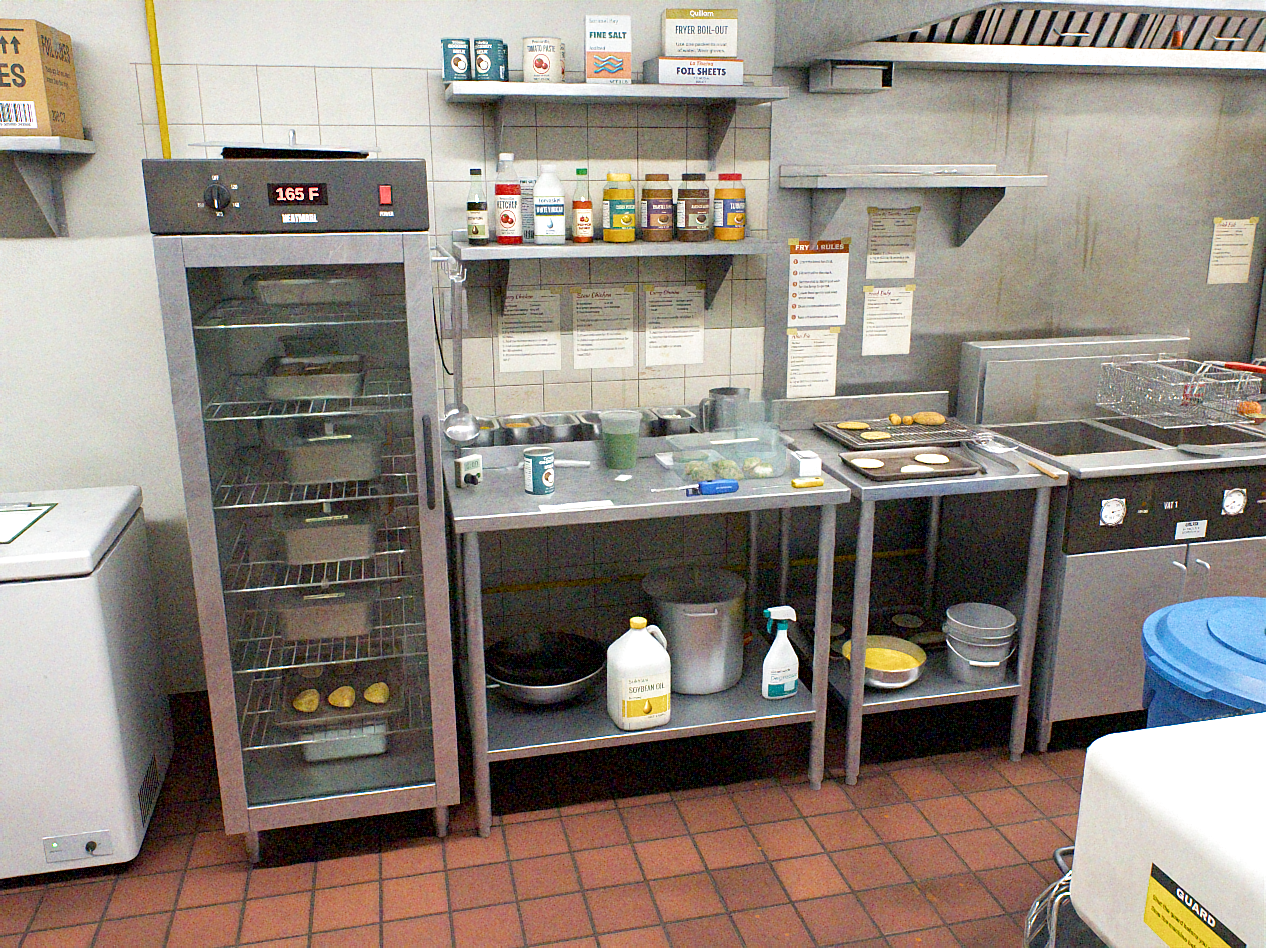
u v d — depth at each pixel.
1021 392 3.371
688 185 3.209
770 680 2.963
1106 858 1.201
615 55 2.886
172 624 3.190
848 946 2.380
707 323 3.336
